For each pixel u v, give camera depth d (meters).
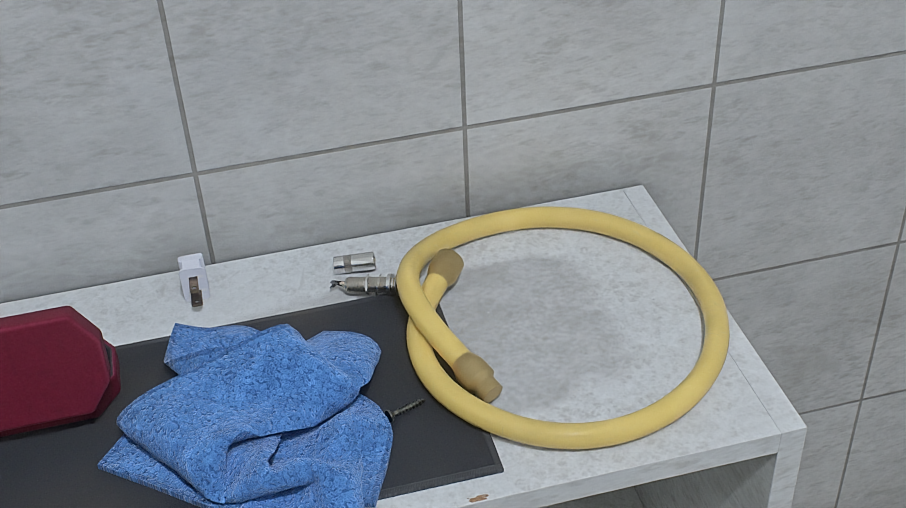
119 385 0.801
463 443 0.758
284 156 0.880
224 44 0.816
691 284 0.861
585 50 0.891
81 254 0.886
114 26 0.789
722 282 1.072
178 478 0.738
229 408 0.745
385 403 0.788
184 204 0.883
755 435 0.760
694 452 0.750
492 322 0.853
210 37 0.810
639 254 0.907
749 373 0.803
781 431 0.761
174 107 0.834
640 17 0.887
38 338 0.731
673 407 0.760
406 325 0.847
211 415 0.741
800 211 1.045
